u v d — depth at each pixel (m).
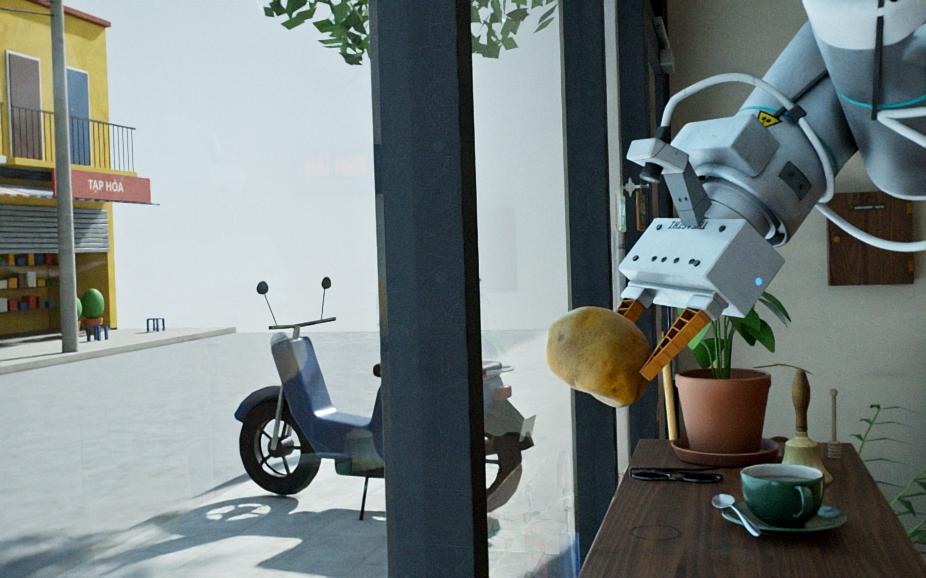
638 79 2.800
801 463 1.415
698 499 1.346
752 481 1.174
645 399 2.818
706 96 4.004
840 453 1.570
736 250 0.750
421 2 0.836
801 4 3.896
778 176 0.781
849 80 0.711
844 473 1.467
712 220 0.789
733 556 1.096
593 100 1.830
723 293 0.748
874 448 3.865
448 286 0.836
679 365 4.061
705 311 0.747
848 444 1.674
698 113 4.014
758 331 1.528
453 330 0.836
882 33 0.659
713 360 1.679
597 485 1.847
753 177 0.781
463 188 0.833
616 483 1.851
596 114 1.829
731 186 0.796
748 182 0.780
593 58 1.828
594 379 0.753
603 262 1.833
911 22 0.652
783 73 0.819
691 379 1.556
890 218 3.752
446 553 0.843
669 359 0.756
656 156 0.775
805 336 3.924
